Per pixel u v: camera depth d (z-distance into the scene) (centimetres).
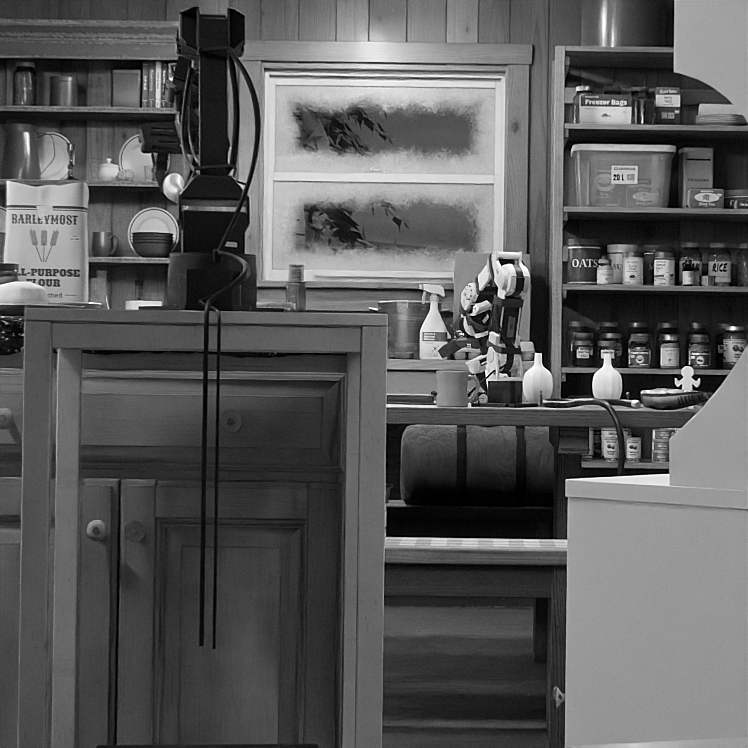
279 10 811.1
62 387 307.6
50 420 265.0
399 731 502.6
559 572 485.8
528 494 624.8
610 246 796.7
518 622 717.9
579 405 529.5
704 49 185.9
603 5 776.5
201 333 266.6
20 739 263.2
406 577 486.0
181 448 318.2
